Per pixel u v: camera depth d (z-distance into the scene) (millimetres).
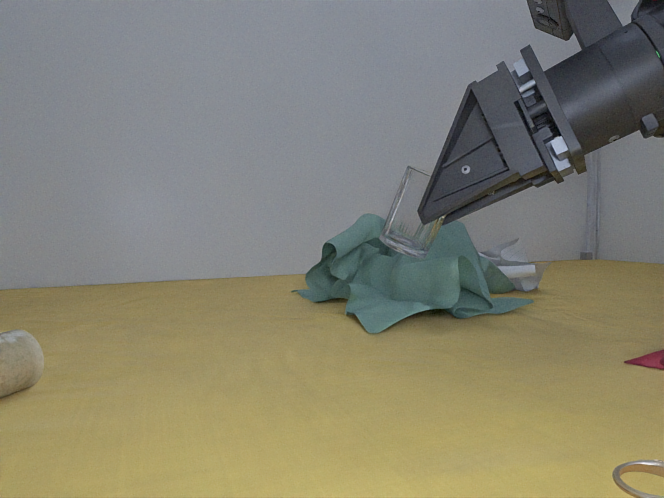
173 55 711
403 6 858
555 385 237
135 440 181
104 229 687
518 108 291
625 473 153
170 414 206
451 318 410
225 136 747
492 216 960
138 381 251
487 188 290
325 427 191
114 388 240
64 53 657
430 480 150
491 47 938
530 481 149
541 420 195
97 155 679
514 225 983
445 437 181
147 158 704
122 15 682
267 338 344
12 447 177
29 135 646
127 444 178
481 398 221
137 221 703
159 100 707
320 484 149
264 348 316
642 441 176
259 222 775
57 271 666
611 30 278
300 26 785
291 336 350
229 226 756
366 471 156
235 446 175
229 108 747
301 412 207
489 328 369
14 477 155
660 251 930
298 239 802
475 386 237
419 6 871
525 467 158
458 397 222
